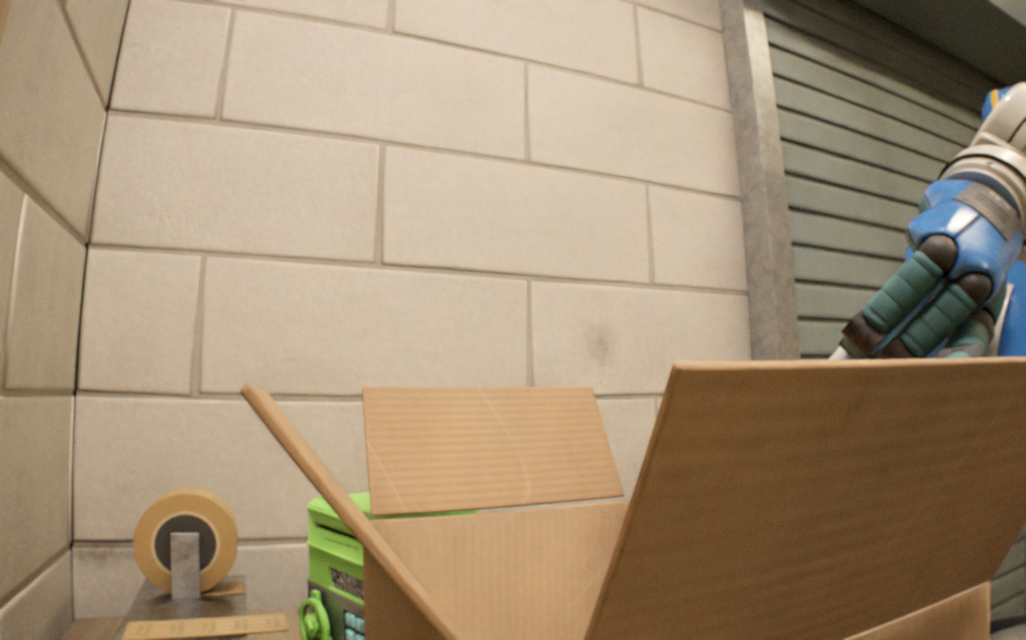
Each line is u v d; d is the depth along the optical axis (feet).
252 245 2.793
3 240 1.568
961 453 0.540
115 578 2.323
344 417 2.851
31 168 1.730
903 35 5.151
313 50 3.047
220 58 2.842
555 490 1.583
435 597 1.392
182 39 2.772
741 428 0.402
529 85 3.557
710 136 4.097
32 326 1.841
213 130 2.786
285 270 2.840
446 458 1.541
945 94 5.344
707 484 0.411
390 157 3.136
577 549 1.546
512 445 1.629
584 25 3.797
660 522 0.410
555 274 3.433
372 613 1.216
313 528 1.803
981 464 0.568
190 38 2.790
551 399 1.767
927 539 0.584
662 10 4.113
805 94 4.325
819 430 0.435
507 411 1.692
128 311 2.519
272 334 2.773
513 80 3.515
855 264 4.262
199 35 2.810
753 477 0.427
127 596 2.330
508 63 3.519
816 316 4.004
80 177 2.282
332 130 3.031
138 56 2.673
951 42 5.198
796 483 0.450
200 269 2.686
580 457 1.673
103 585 2.297
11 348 1.660
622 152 3.758
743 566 0.468
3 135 1.487
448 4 3.412
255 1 2.954
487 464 1.568
